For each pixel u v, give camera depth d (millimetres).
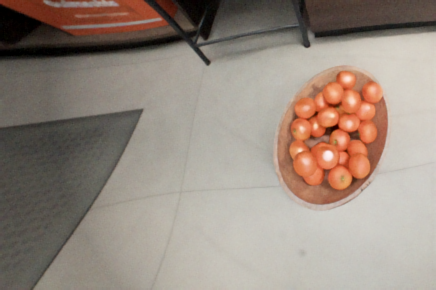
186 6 757
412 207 614
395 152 694
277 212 598
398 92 795
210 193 609
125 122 711
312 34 919
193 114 738
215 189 617
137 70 835
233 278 505
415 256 545
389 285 509
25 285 513
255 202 608
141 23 800
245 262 524
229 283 500
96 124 707
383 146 600
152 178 621
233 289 494
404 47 891
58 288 509
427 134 722
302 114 614
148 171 632
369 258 545
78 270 521
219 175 639
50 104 752
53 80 806
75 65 845
